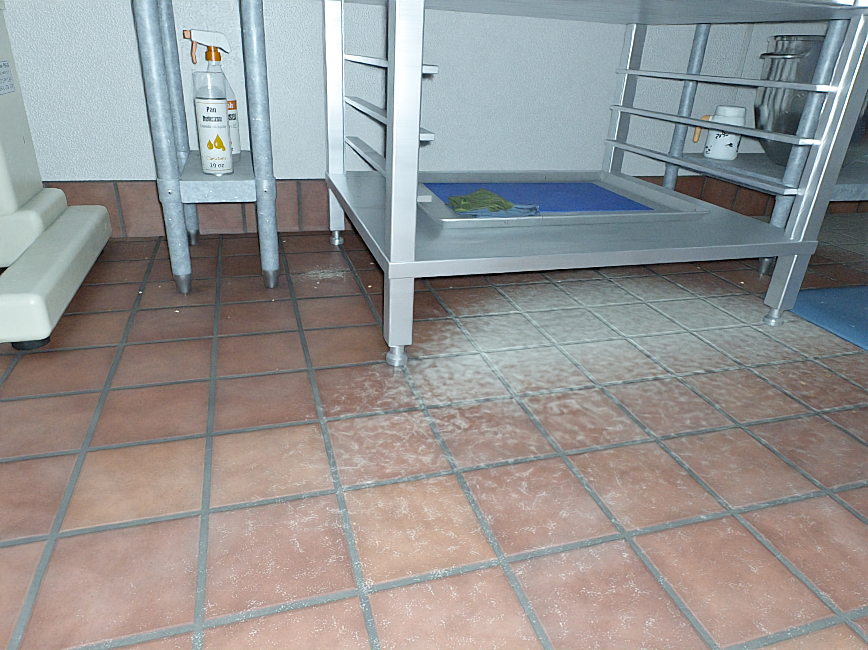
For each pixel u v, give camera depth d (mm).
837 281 1627
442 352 1123
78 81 1472
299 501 739
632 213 1267
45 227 1317
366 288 1398
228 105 1367
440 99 1754
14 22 1387
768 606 632
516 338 1195
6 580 611
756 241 1209
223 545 668
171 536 676
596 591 638
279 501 737
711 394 1032
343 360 1074
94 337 1104
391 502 746
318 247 1659
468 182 1589
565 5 1231
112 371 997
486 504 751
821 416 985
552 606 617
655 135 2020
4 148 1230
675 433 918
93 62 1465
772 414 983
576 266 1084
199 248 1597
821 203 1201
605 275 1571
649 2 1068
